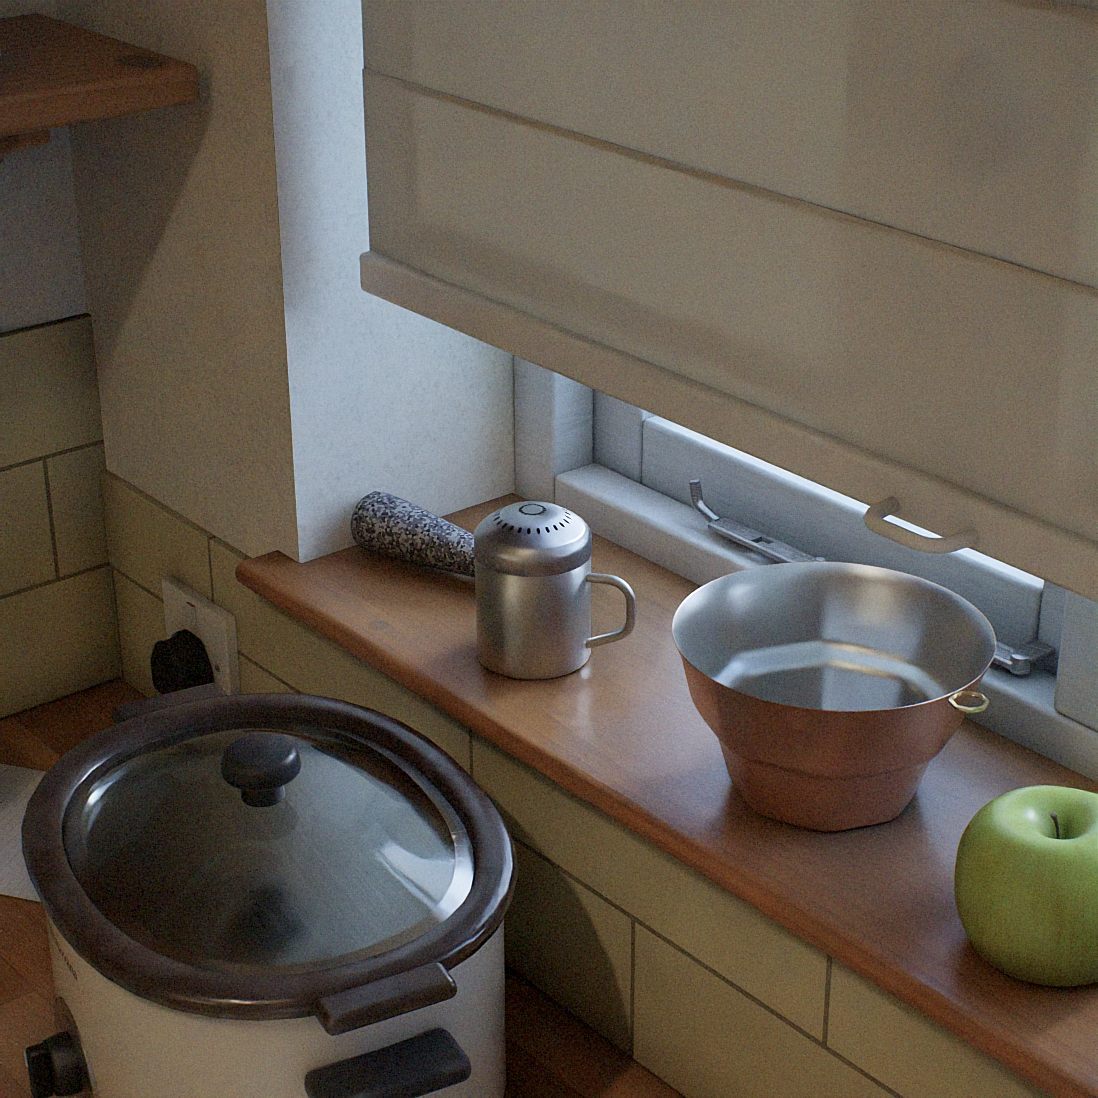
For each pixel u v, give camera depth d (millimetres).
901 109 984
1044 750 1207
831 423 1075
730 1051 1195
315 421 1405
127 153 1464
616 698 1268
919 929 1059
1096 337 932
